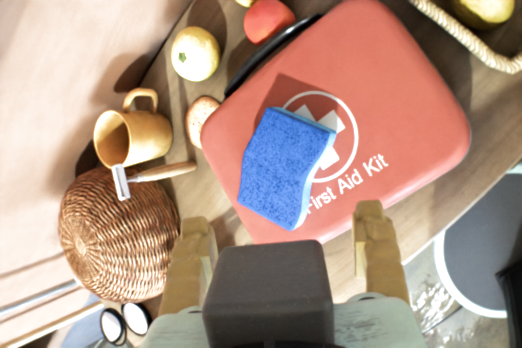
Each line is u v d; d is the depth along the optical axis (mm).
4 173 488
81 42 426
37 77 413
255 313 87
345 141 348
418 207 402
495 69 335
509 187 804
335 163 357
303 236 385
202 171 537
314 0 418
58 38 393
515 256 814
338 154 354
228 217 529
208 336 91
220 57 473
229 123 409
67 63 435
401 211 412
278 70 371
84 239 524
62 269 886
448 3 342
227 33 481
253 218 412
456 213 381
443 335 1132
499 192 819
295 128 341
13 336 960
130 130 475
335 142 353
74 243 542
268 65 377
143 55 532
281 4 393
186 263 187
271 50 394
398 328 100
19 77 389
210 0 485
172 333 112
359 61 329
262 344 88
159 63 545
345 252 453
